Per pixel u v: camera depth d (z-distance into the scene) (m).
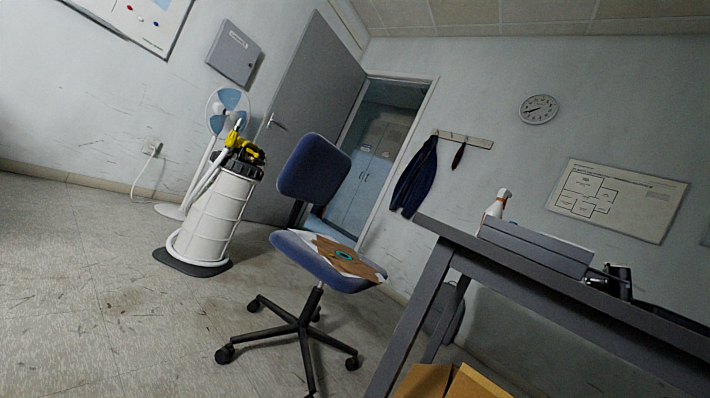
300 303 1.422
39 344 0.644
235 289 1.268
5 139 1.333
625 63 1.732
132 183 1.811
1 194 1.159
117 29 1.443
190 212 1.271
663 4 1.509
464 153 2.164
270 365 0.909
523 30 2.079
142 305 0.911
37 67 1.327
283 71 2.369
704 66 1.531
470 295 1.900
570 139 1.797
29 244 0.948
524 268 0.385
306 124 2.573
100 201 1.519
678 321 0.312
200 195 1.258
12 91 1.296
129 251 1.179
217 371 0.794
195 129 1.990
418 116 2.463
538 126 1.919
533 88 1.998
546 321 1.642
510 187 1.924
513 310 1.745
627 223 1.544
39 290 0.787
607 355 1.469
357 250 2.478
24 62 1.292
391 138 4.077
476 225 1.987
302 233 1.074
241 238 1.969
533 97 1.963
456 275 1.981
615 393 1.421
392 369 0.499
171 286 1.077
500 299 1.797
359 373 1.082
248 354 0.913
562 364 1.558
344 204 4.271
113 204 1.557
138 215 1.566
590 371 1.490
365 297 1.947
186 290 1.095
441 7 2.219
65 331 0.704
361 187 4.169
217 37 1.845
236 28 1.885
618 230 1.558
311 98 2.506
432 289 0.494
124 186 1.777
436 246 0.509
